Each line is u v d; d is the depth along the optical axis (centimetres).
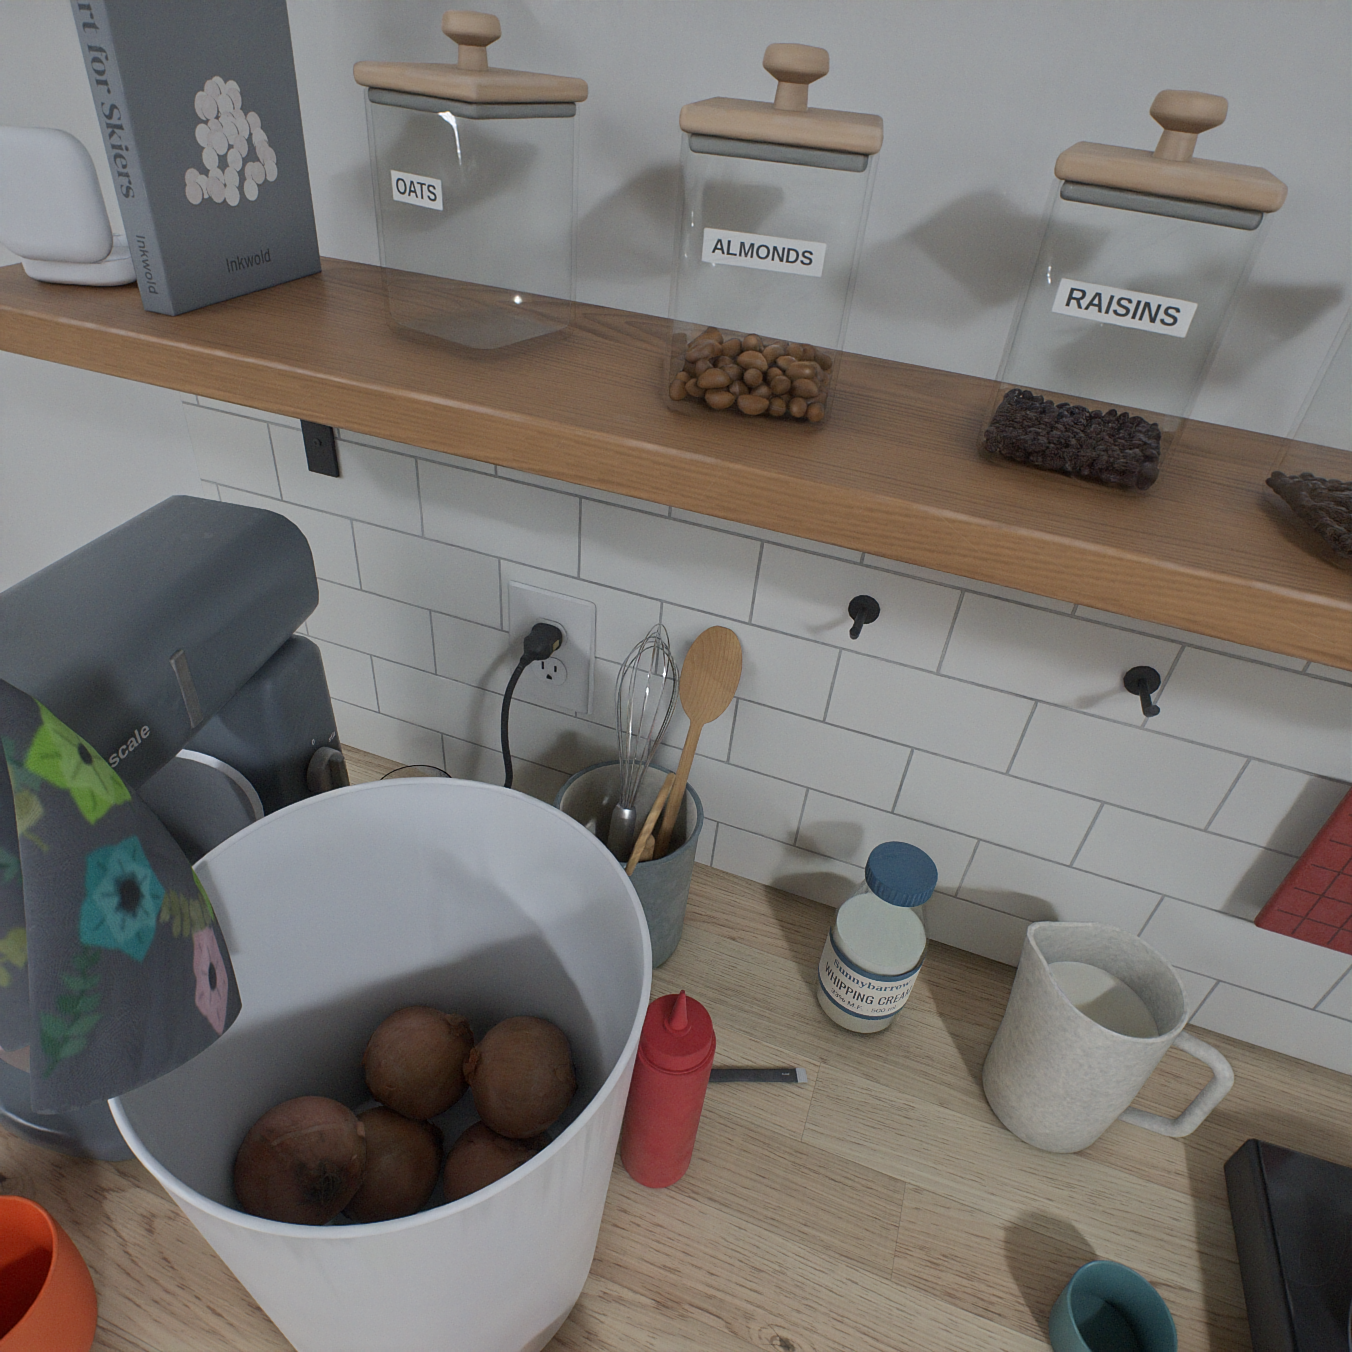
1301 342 49.1
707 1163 65.0
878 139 36.7
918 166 50.9
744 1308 57.7
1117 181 35.3
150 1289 55.4
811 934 82.6
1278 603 36.1
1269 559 37.8
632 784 78.3
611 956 52.0
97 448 87.2
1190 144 36.7
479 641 82.2
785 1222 62.2
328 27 57.8
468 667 84.5
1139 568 37.3
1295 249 46.9
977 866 76.4
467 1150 57.1
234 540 60.5
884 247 53.8
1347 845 60.3
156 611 52.9
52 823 29.4
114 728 49.0
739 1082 70.3
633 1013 48.4
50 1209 58.5
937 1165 66.3
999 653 64.8
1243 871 67.7
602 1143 41.7
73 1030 29.9
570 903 54.2
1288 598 35.8
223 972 39.6
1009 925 78.9
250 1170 49.8
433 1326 41.5
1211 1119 70.9
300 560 64.6
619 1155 65.0
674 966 78.6
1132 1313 57.8
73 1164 60.9
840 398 49.8
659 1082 54.6
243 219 54.8
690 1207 62.5
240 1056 52.4
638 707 79.9
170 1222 58.6
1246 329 49.7
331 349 49.3
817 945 81.7
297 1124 51.1
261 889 50.4
